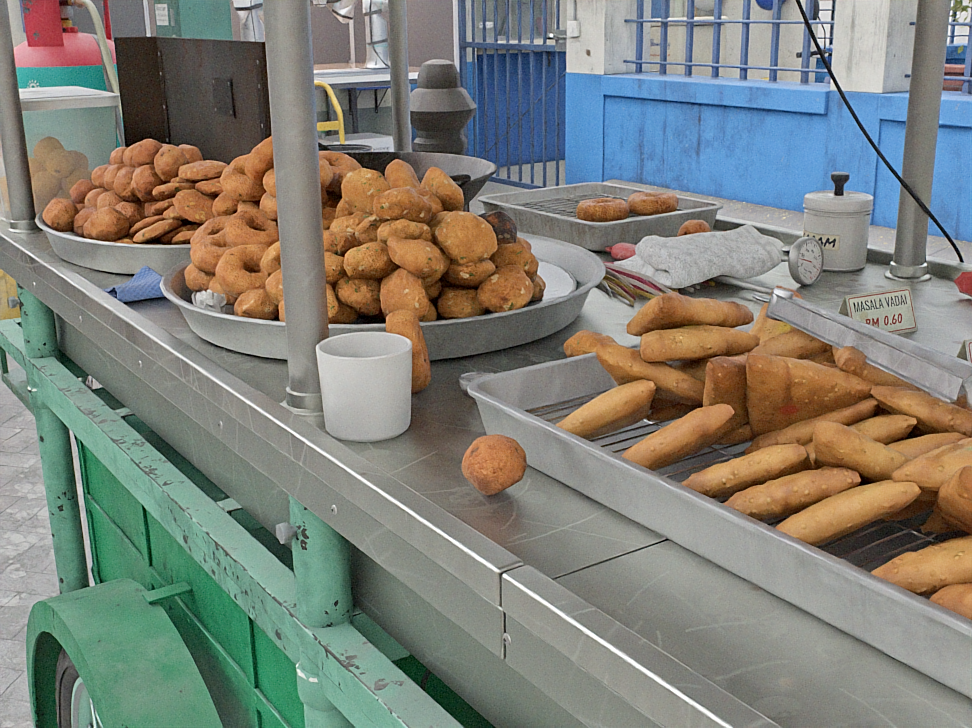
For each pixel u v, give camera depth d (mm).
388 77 6743
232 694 1366
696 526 664
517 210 1583
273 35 838
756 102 5872
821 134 5612
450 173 2078
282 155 863
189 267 1206
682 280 1262
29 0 2563
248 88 1666
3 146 1647
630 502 714
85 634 1342
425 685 1027
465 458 759
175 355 1035
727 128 6117
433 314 1039
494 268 1056
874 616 566
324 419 910
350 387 845
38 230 1685
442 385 986
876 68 5274
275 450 882
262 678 1264
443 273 1044
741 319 805
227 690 1380
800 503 638
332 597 968
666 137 6514
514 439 766
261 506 1159
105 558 1787
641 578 654
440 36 7100
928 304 1216
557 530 714
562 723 760
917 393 700
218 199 1262
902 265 1316
